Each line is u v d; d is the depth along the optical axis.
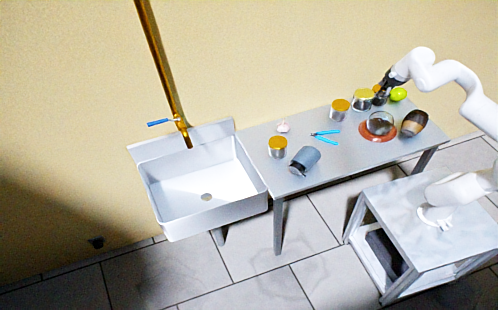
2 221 1.750
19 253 2.011
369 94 1.762
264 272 2.200
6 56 1.135
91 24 1.144
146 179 1.814
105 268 2.259
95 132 1.501
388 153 1.676
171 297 2.141
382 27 1.572
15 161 1.481
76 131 1.463
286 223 2.377
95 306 2.131
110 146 1.593
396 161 2.614
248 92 1.613
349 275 2.167
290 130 1.779
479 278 2.124
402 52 1.745
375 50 1.671
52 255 2.140
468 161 2.586
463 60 1.964
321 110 1.844
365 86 1.858
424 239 1.612
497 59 2.066
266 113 1.767
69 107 1.362
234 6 1.260
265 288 2.146
